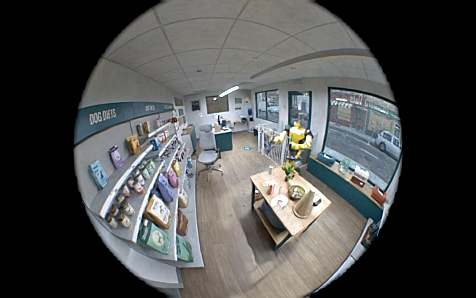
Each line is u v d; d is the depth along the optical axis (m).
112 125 0.425
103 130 0.327
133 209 0.387
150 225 0.450
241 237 1.192
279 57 1.167
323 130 2.105
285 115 3.432
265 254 0.882
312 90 2.071
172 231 0.655
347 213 0.944
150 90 1.238
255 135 5.390
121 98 0.544
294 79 2.491
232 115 5.677
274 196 1.011
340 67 0.772
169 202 0.989
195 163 3.039
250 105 5.775
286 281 0.385
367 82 0.538
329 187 1.720
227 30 0.548
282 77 2.462
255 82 3.433
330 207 1.268
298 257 0.694
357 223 0.607
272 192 1.029
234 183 2.373
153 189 0.895
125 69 0.450
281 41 0.697
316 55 0.445
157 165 0.979
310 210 0.682
